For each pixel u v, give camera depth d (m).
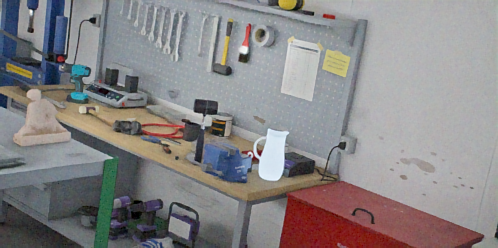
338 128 3.746
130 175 4.754
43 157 1.539
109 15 4.871
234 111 4.223
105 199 1.609
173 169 3.656
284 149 3.893
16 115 1.819
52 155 1.561
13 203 4.588
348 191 3.582
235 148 3.379
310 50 3.842
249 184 3.416
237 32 4.162
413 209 3.473
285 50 3.951
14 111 4.452
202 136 3.546
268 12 3.701
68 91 4.671
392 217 3.311
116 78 4.660
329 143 3.811
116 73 4.649
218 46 4.265
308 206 3.338
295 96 3.928
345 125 3.747
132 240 4.281
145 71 4.688
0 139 1.613
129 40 4.763
